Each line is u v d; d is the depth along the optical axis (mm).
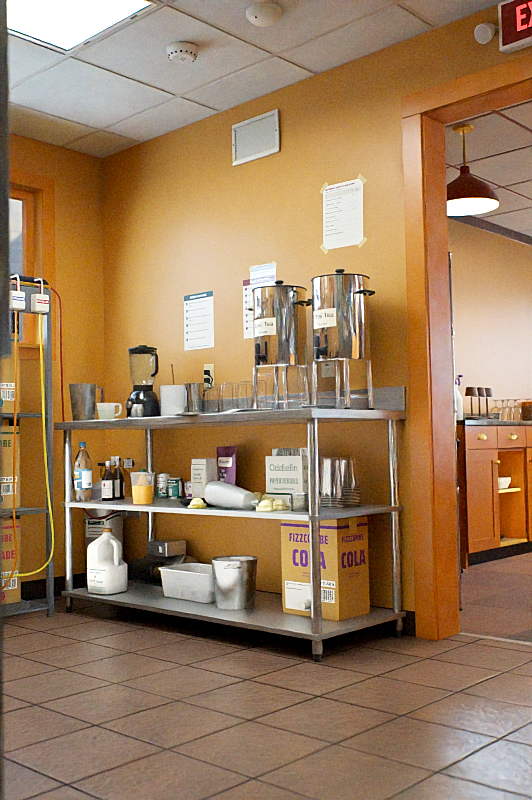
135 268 4750
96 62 3732
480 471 5460
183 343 4472
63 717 2534
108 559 4095
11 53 3632
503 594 4405
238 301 4210
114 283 4873
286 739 2308
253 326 3732
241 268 4201
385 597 3596
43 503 4592
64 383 4722
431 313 3492
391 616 3425
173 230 4544
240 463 4178
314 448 3143
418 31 3507
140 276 4719
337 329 3416
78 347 4799
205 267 4373
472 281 6386
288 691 2757
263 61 3760
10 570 4094
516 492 5941
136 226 4752
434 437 3466
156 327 4620
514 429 5796
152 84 3982
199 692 2765
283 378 3630
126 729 2415
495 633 3520
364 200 3712
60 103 4165
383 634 3546
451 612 3498
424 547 3454
